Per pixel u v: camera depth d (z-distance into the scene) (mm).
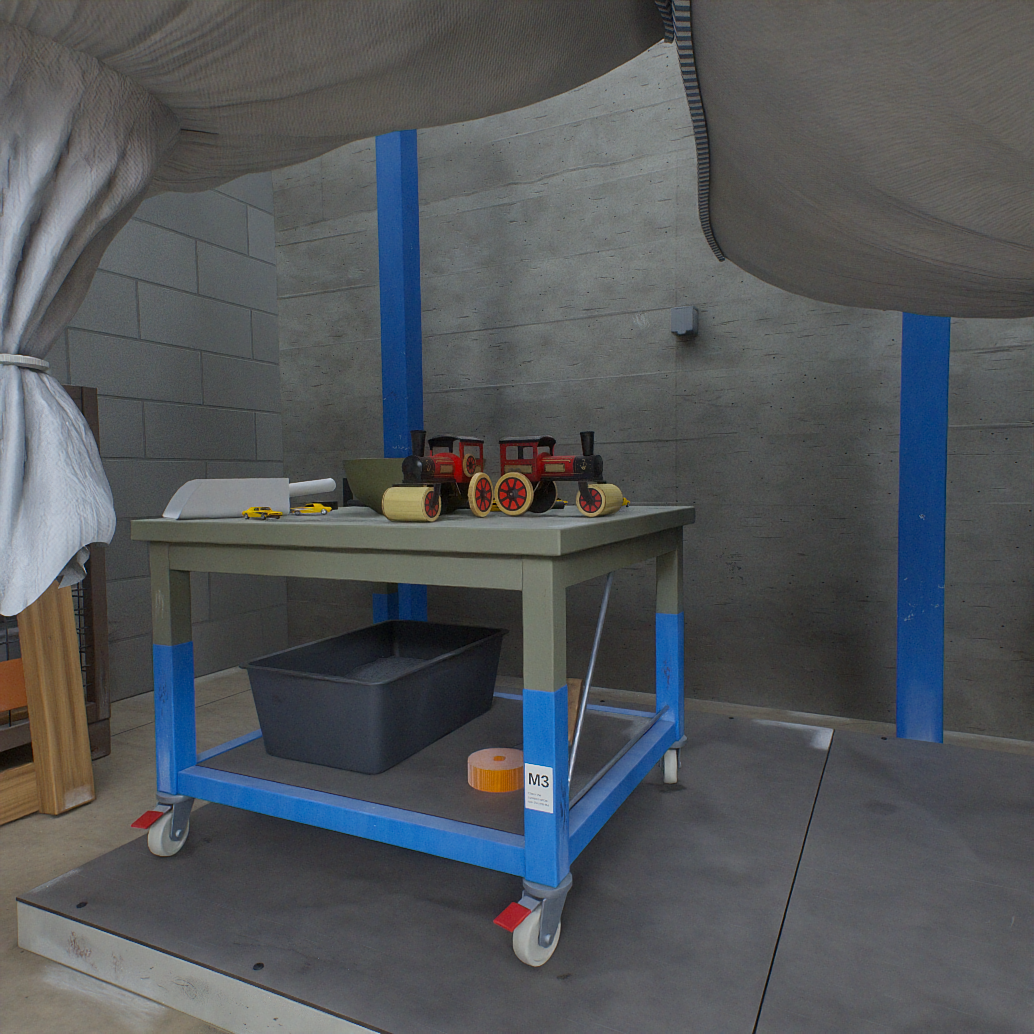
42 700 1696
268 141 804
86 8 577
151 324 2668
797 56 490
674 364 2468
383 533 1089
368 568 1132
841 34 450
